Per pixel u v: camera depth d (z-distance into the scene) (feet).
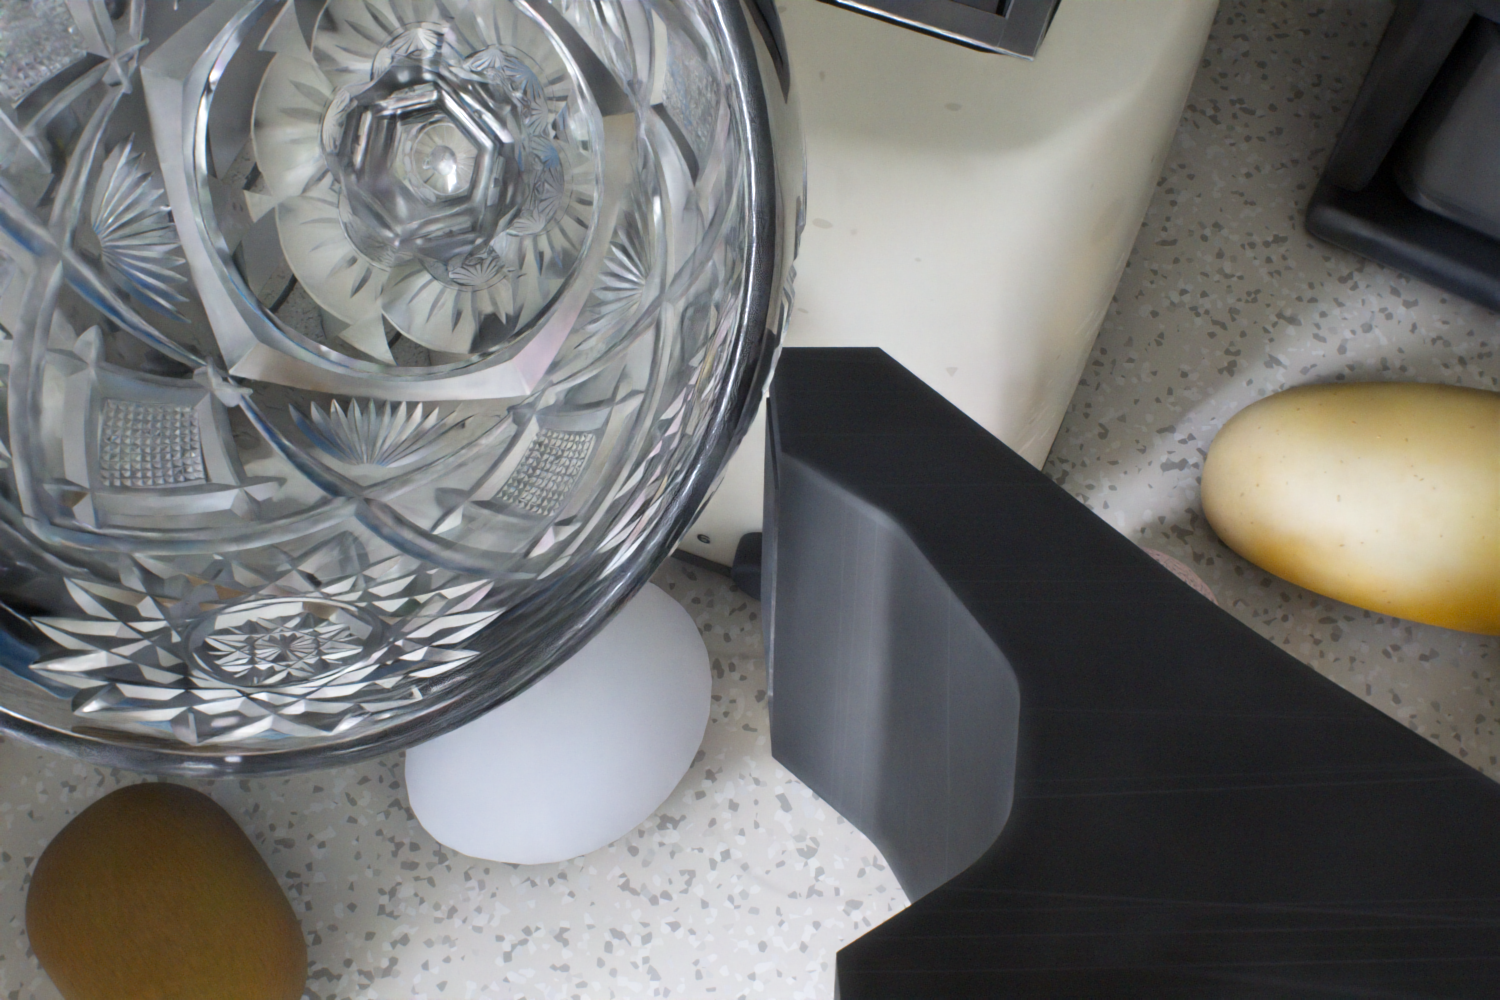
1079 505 0.404
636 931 1.489
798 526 0.429
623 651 1.378
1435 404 1.512
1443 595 1.492
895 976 0.266
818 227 1.099
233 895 1.361
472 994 1.466
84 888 1.340
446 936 1.484
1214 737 0.322
